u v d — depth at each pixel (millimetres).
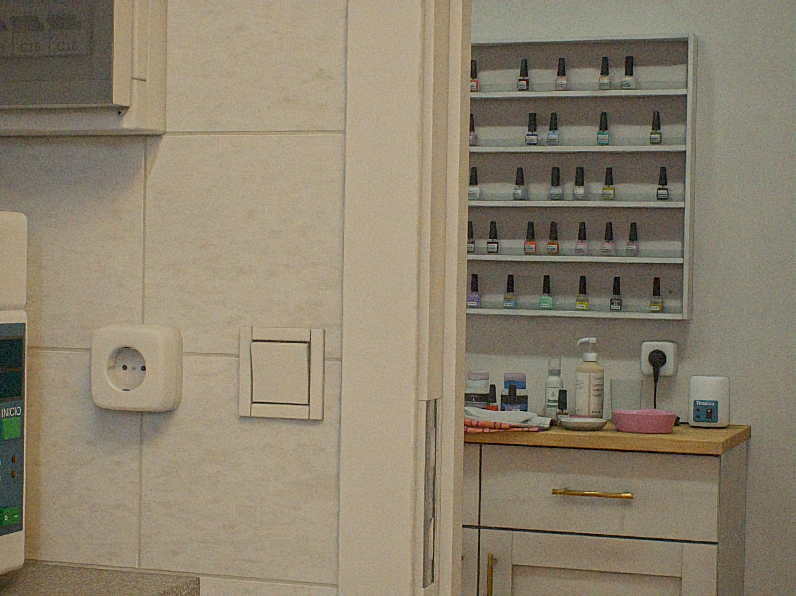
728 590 3729
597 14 4053
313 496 1600
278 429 1611
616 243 4039
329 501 1595
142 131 1613
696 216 3984
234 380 1625
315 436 1599
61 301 1684
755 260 3941
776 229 3925
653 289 3982
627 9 4030
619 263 4037
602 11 4049
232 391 1626
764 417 3939
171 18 1642
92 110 1601
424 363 1566
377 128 1565
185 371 1641
